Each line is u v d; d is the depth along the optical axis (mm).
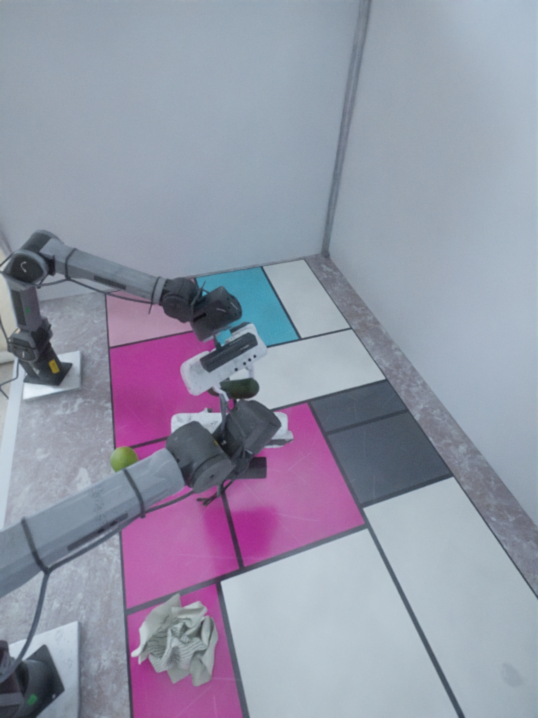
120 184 1038
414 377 1035
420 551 735
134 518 417
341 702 585
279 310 1210
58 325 1140
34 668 547
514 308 711
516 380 743
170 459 427
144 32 828
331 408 958
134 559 713
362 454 873
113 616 653
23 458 847
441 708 583
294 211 1272
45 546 345
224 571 703
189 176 1080
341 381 1018
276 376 1025
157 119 954
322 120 1084
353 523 768
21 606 660
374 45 923
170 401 960
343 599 678
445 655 627
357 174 1119
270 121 1042
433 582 699
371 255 1143
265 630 644
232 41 888
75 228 1085
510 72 621
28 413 927
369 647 632
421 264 935
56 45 799
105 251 1164
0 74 804
